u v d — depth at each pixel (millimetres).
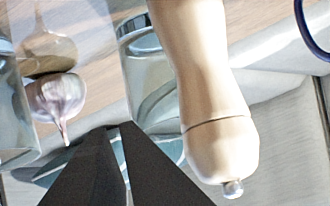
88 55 751
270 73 2084
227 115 583
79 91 765
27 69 748
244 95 2158
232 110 586
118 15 674
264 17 767
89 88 850
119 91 887
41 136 992
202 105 586
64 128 762
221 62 602
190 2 599
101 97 892
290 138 2214
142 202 77
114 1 644
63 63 756
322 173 2139
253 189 2271
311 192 2145
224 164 578
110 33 710
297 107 2214
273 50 1821
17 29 651
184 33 599
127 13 675
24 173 2395
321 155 2154
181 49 600
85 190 81
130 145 86
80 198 80
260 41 1755
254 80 2052
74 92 761
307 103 2200
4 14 617
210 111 583
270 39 1754
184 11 599
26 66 739
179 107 605
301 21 632
